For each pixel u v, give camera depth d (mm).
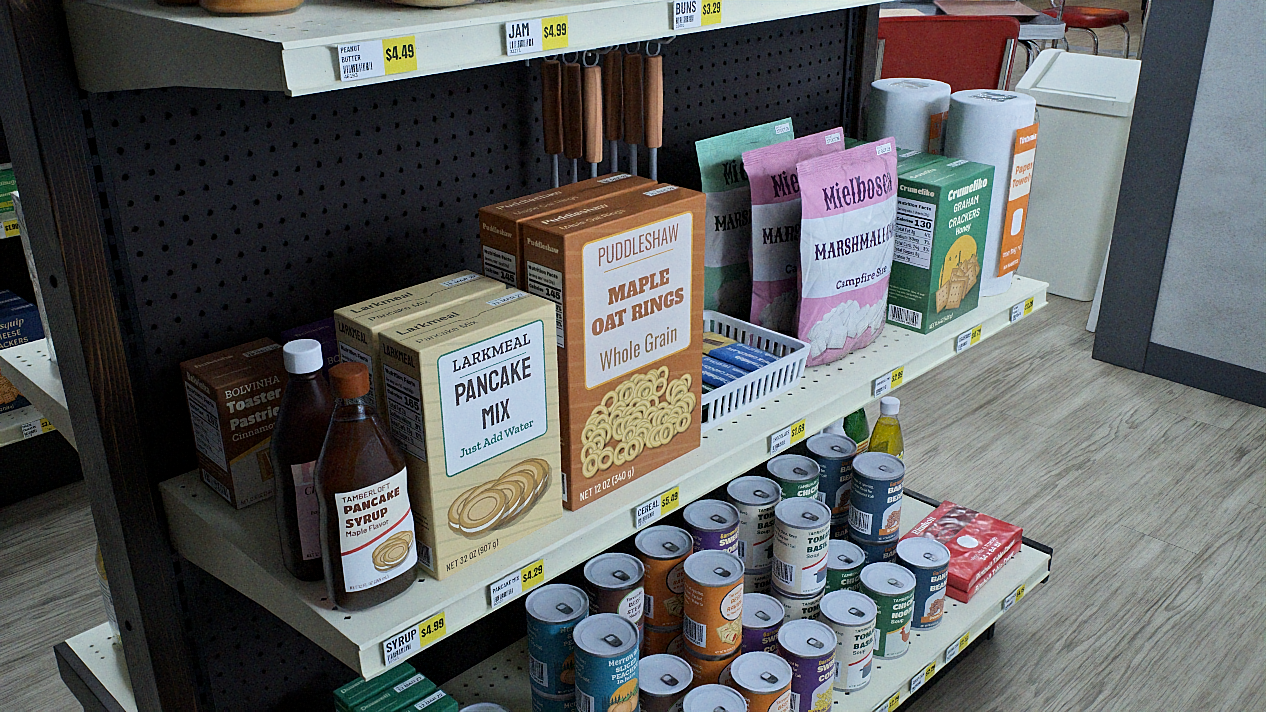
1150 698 1851
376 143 1258
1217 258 2787
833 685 1555
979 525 1853
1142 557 2220
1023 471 2531
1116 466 2548
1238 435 2677
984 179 1520
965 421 2755
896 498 1659
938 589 1650
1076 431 2703
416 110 1282
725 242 1468
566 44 904
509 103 1373
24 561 2241
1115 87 3242
